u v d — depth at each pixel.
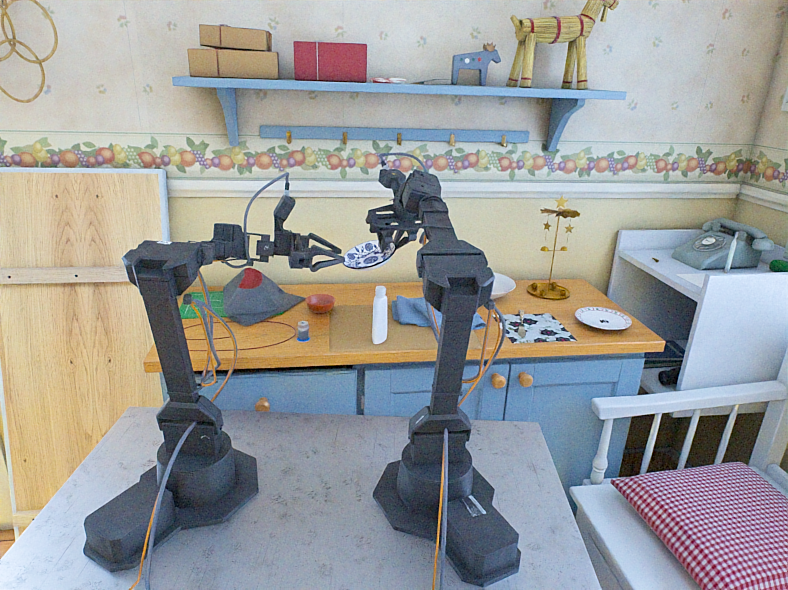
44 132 1.411
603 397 1.391
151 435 1.115
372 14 1.417
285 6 1.382
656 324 1.866
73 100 1.393
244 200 1.547
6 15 1.260
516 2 1.456
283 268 1.638
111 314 1.474
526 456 1.092
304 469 1.035
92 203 1.430
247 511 0.932
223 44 1.265
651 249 1.752
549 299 1.592
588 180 1.672
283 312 1.440
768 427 1.480
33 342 1.455
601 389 1.432
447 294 0.748
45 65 1.356
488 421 1.199
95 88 1.390
